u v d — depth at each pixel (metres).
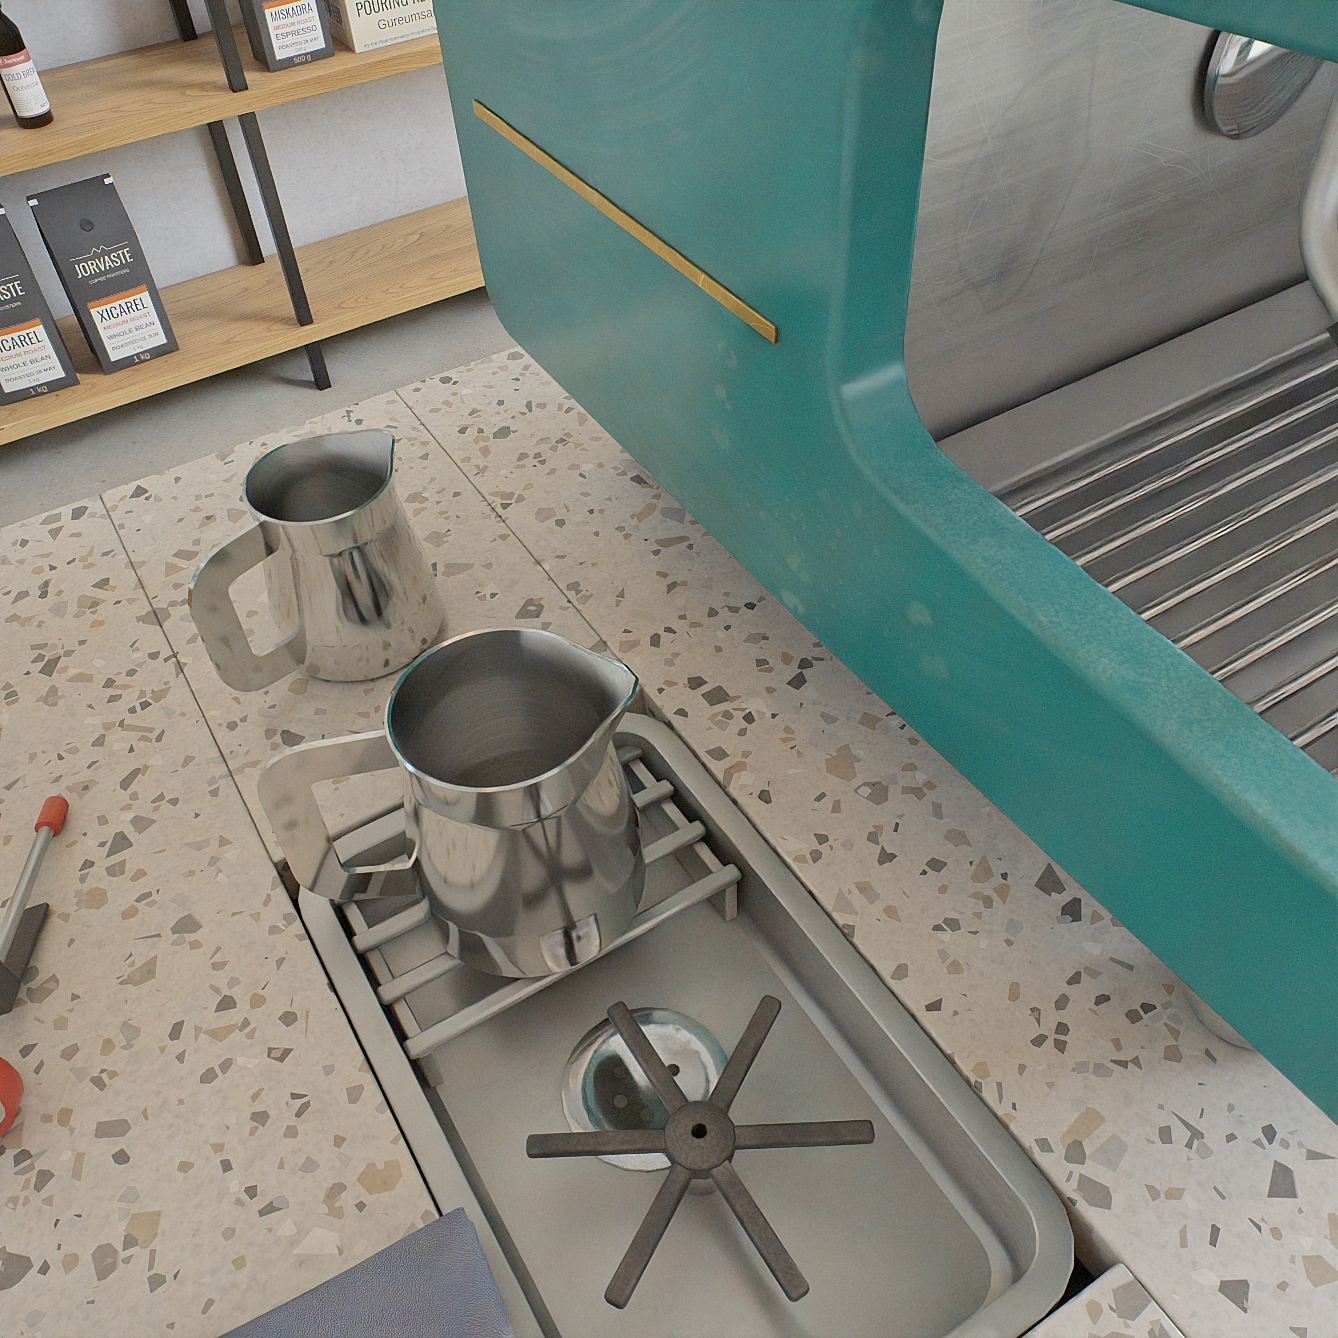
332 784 0.541
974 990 0.459
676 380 0.479
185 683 0.587
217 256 2.429
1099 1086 0.432
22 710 0.579
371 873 0.486
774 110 0.353
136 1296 0.397
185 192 2.324
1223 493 0.423
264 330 2.274
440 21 0.535
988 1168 0.422
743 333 0.420
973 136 0.373
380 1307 0.375
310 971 0.477
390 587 0.555
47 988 0.476
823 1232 0.443
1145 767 0.330
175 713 0.574
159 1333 0.389
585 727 0.489
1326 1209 0.400
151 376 2.181
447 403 0.741
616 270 0.485
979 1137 0.423
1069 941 0.472
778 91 0.347
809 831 0.513
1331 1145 0.415
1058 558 0.364
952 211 0.388
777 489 0.444
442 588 0.626
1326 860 0.295
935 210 0.384
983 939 0.474
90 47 2.100
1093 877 0.372
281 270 2.428
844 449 0.394
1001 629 0.361
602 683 0.452
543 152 0.497
